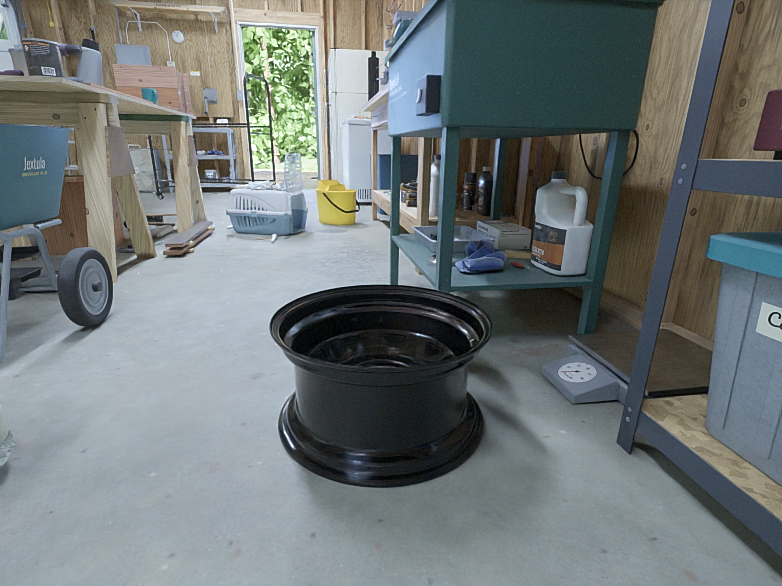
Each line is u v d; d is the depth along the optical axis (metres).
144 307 1.554
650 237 1.447
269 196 2.791
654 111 1.407
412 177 3.843
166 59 5.377
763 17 1.058
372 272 2.040
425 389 0.737
